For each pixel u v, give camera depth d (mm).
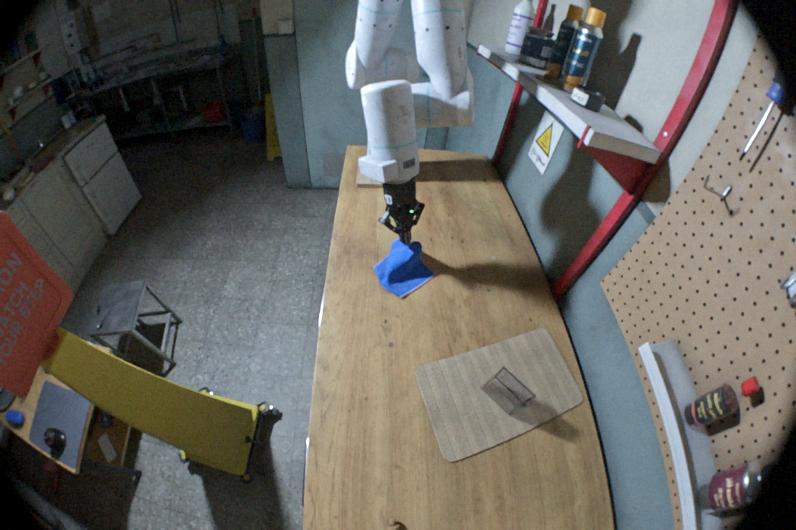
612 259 543
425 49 486
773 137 154
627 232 498
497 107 1132
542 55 610
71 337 372
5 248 240
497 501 425
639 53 387
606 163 419
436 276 759
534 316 695
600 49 498
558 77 553
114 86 2128
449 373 589
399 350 621
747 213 220
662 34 314
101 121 1501
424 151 1185
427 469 466
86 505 706
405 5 1318
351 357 603
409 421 524
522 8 625
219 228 1990
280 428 1196
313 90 1713
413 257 732
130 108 2890
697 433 246
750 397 185
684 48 278
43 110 1188
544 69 646
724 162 250
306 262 1839
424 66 518
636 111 436
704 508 165
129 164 2585
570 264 669
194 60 2401
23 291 283
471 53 1399
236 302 1609
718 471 196
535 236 878
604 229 546
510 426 517
